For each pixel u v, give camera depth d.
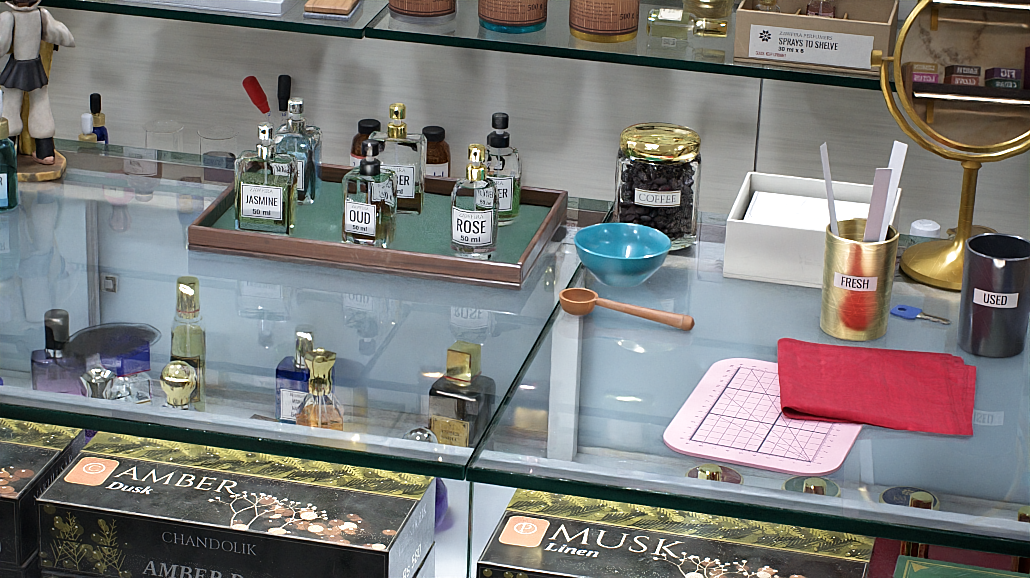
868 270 2.047
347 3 3.088
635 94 3.276
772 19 2.946
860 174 3.248
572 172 3.334
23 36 2.317
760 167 3.274
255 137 3.417
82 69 3.437
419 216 2.279
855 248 2.040
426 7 3.053
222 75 3.395
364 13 3.318
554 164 3.335
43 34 2.333
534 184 3.352
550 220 2.241
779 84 3.228
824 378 1.987
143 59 3.412
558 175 3.340
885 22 3.032
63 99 3.460
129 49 3.411
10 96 2.334
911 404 1.955
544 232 2.220
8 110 2.336
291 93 3.382
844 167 3.249
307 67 3.363
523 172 3.349
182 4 3.105
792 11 3.052
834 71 2.953
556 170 3.338
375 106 3.362
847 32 2.932
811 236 2.158
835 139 3.238
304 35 3.348
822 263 2.165
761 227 2.165
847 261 2.047
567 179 3.339
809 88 3.221
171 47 3.396
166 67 3.409
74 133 3.475
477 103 3.328
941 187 3.230
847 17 3.038
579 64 3.278
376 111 3.364
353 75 3.353
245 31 3.364
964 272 2.047
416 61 3.326
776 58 2.961
